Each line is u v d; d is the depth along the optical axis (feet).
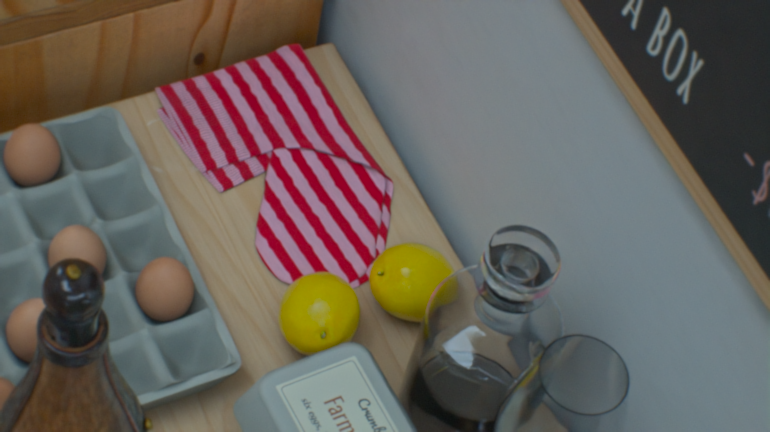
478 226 4.566
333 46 4.936
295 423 3.962
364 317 4.443
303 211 4.584
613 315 4.037
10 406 3.492
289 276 4.465
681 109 3.390
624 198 3.835
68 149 4.534
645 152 3.699
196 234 4.514
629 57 3.508
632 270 3.896
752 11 3.090
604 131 3.830
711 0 3.193
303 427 3.957
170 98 4.735
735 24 3.147
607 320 4.071
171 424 4.197
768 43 3.074
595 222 3.986
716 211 3.386
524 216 4.306
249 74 4.816
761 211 3.244
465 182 4.560
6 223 4.390
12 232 4.371
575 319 4.217
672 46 3.354
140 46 4.722
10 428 3.506
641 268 3.857
